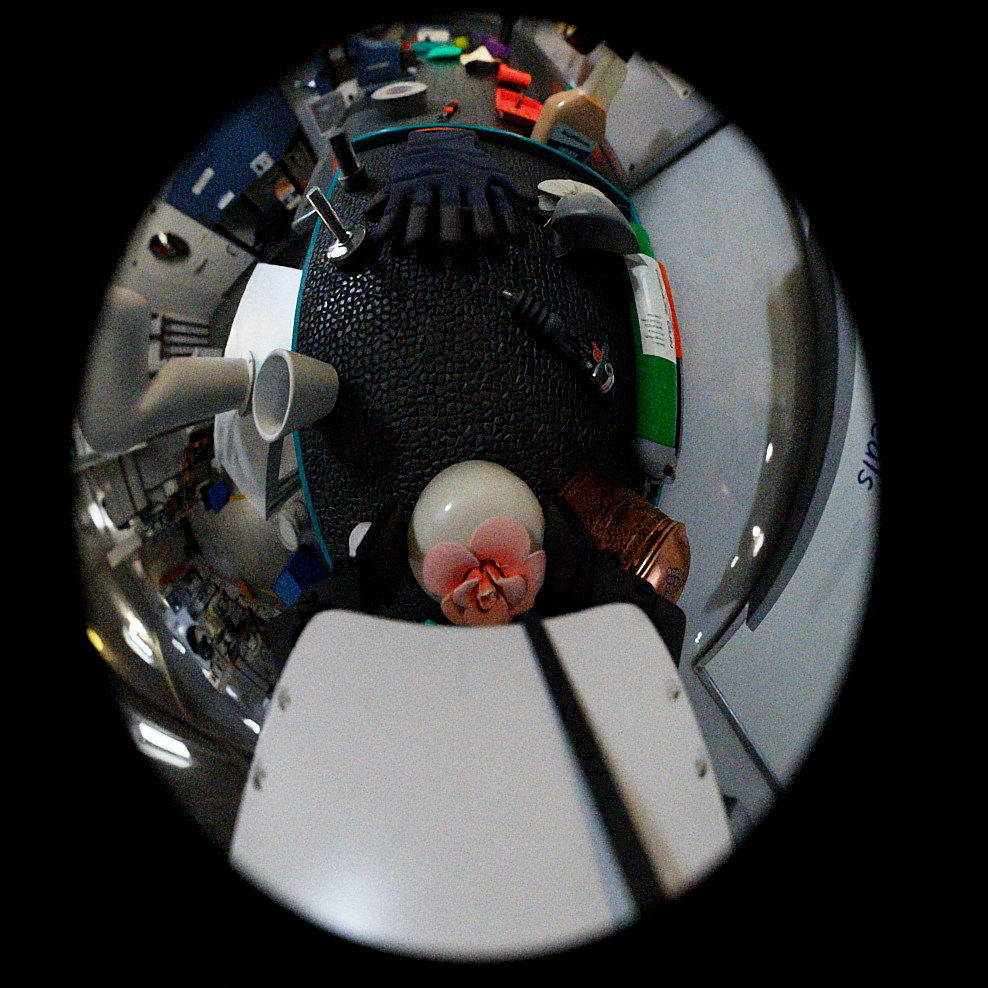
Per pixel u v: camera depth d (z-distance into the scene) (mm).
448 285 103
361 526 131
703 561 102
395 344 114
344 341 103
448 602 84
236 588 1104
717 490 87
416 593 188
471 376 131
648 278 62
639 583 50
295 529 881
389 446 138
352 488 142
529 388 140
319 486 135
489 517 94
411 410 132
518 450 155
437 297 106
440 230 67
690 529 134
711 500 97
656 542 73
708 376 74
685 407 128
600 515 120
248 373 129
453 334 118
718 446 81
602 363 109
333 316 91
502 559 88
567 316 121
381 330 107
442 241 72
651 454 130
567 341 112
